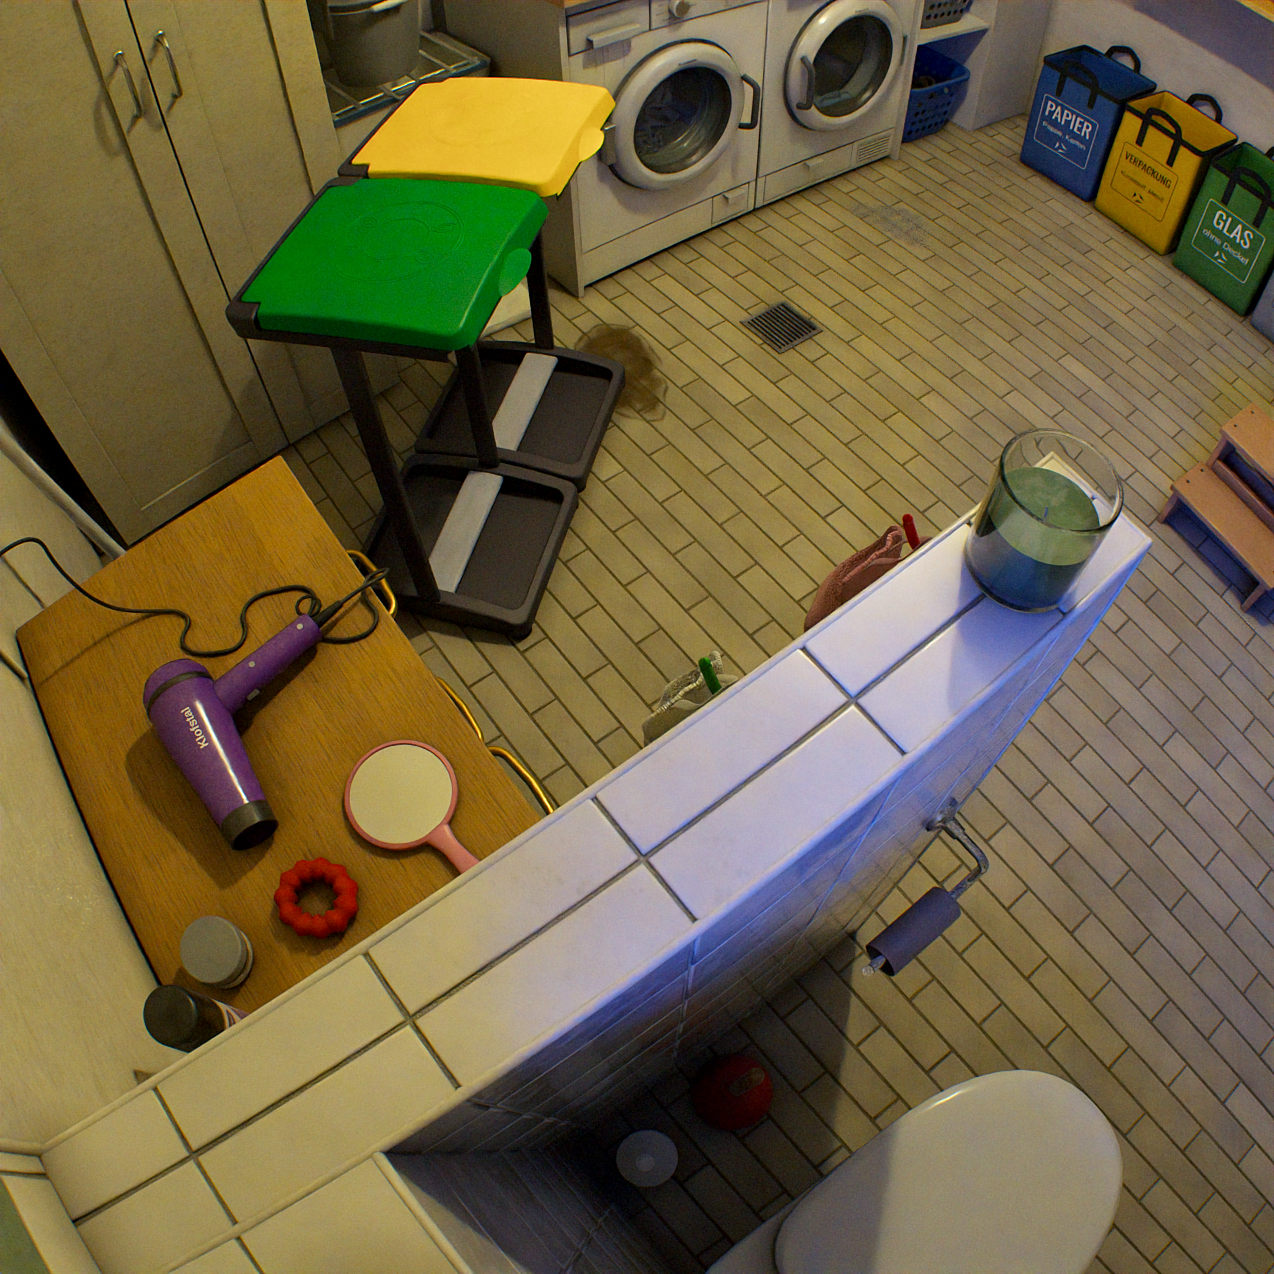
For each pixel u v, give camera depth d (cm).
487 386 227.2
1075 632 66.0
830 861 63.3
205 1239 39.6
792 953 104.3
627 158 214.6
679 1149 144.2
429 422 216.9
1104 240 266.0
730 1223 137.2
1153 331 244.1
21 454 105.5
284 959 84.4
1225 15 213.3
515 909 50.0
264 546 108.9
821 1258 97.0
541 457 208.9
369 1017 46.8
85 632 103.1
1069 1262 93.9
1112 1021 151.9
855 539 206.0
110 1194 40.4
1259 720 182.0
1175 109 249.1
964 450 219.1
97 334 163.7
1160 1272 125.4
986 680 56.6
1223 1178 133.3
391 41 186.3
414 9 185.1
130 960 79.9
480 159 146.2
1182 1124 140.1
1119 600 197.7
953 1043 152.1
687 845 51.8
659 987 56.5
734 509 210.2
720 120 225.6
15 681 94.7
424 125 153.2
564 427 219.9
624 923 49.6
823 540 205.9
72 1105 50.1
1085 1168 100.4
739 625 195.7
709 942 55.2
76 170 135.9
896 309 244.5
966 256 257.8
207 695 91.2
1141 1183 135.2
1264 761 176.8
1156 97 246.4
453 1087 45.0
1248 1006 150.5
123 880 87.8
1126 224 267.4
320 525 110.2
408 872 89.2
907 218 266.6
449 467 208.5
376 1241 40.4
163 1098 43.7
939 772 68.0
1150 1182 135.0
